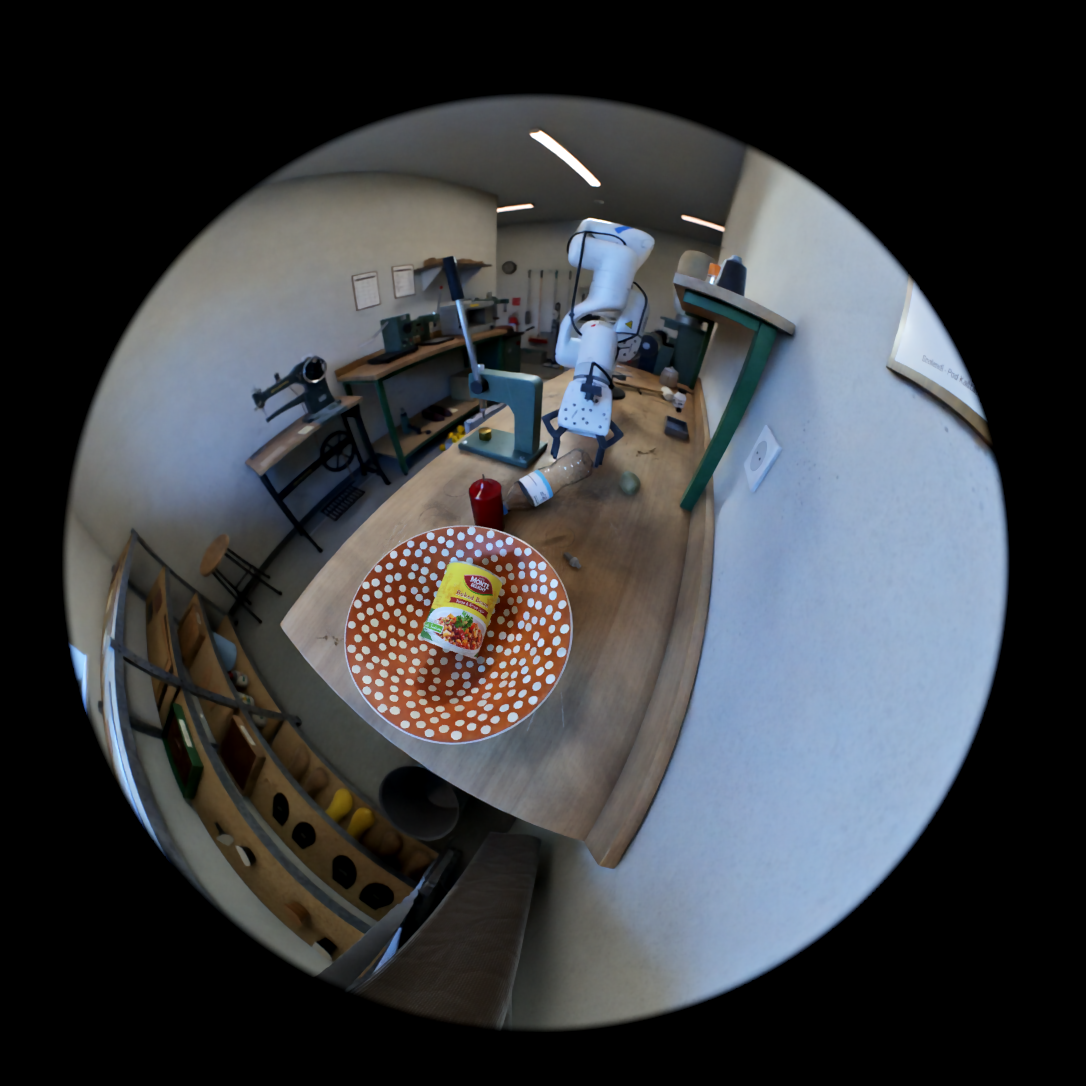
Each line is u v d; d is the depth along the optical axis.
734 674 0.207
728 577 0.310
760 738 0.126
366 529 0.484
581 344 0.421
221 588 1.030
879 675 0.051
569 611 0.307
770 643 0.172
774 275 0.176
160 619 0.359
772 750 0.107
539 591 0.340
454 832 0.741
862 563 0.089
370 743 0.932
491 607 0.321
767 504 0.254
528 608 0.347
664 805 0.178
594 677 0.353
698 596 0.340
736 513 0.347
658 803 0.189
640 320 0.427
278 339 0.743
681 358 1.258
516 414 0.530
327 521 1.673
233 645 0.923
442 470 0.590
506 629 0.357
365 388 1.610
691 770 0.182
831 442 0.132
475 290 1.856
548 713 0.323
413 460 2.077
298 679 1.037
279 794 0.407
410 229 0.815
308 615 0.372
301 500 1.547
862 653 0.070
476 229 1.214
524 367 3.652
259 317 0.516
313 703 0.983
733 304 0.197
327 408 1.175
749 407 0.366
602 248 0.269
